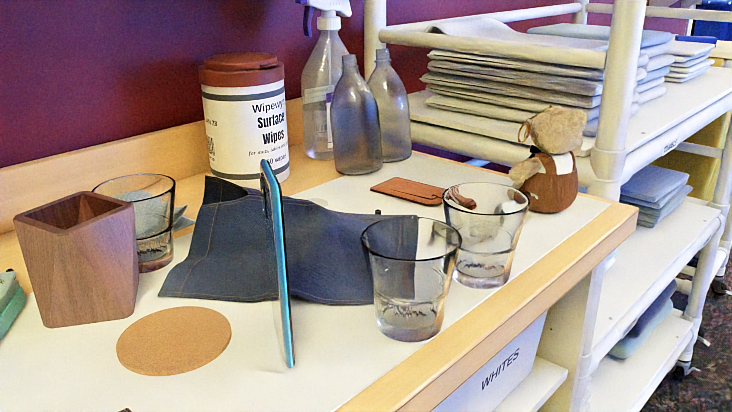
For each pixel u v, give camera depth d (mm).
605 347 1075
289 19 1035
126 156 849
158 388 472
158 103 894
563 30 1191
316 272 610
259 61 825
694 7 4328
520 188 793
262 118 845
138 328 540
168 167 904
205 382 479
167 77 893
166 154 896
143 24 844
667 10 1541
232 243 688
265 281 611
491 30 1140
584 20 1705
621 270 1280
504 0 1531
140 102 872
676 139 1047
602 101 844
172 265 662
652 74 1134
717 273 2250
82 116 813
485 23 1154
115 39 819
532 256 673
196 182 915
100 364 500
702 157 1862
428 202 806
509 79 1010
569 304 909
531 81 981
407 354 511
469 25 1132
